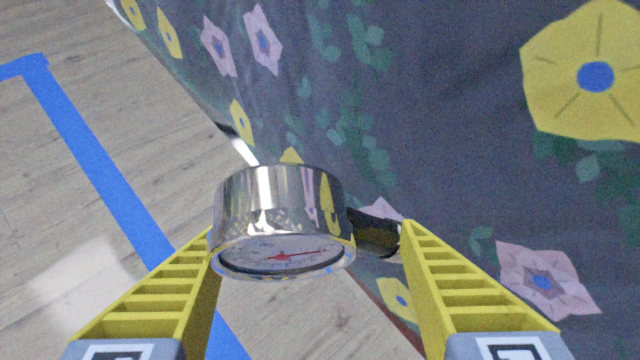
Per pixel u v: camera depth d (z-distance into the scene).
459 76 0.205
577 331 0.237
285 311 0.399
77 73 0.555
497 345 0.112
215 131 0.522
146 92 0.548
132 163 0.480
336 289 0.418
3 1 0.627
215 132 0.521
